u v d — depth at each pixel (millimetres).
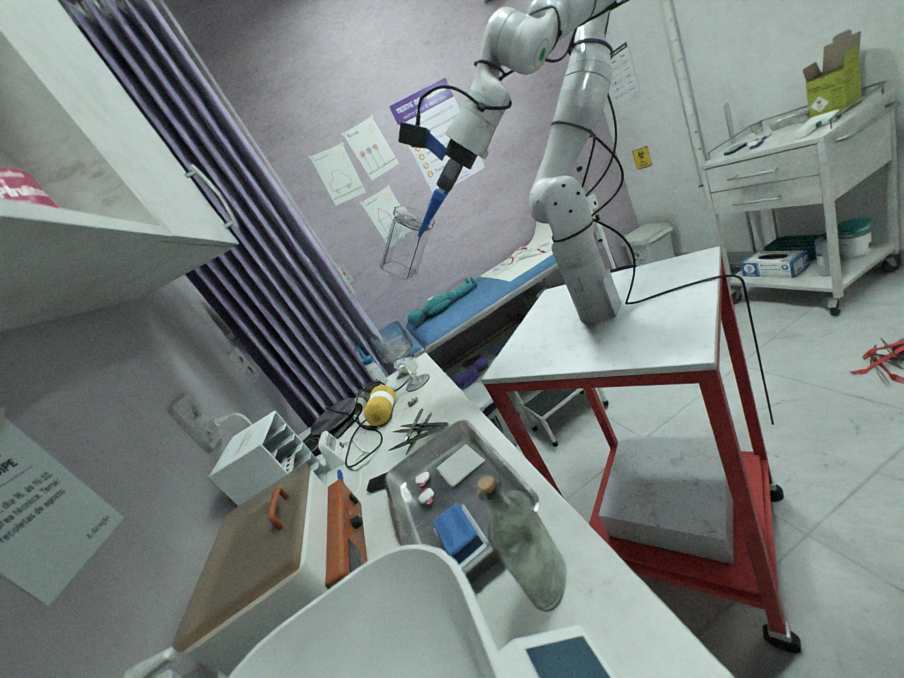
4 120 451
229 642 443
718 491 964
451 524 527
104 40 949
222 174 1118
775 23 1634
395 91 2203
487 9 2262
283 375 1206
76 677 379
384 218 2345
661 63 2139
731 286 2053
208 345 1099
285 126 2066
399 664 342
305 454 880
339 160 2190
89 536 471
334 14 2021
